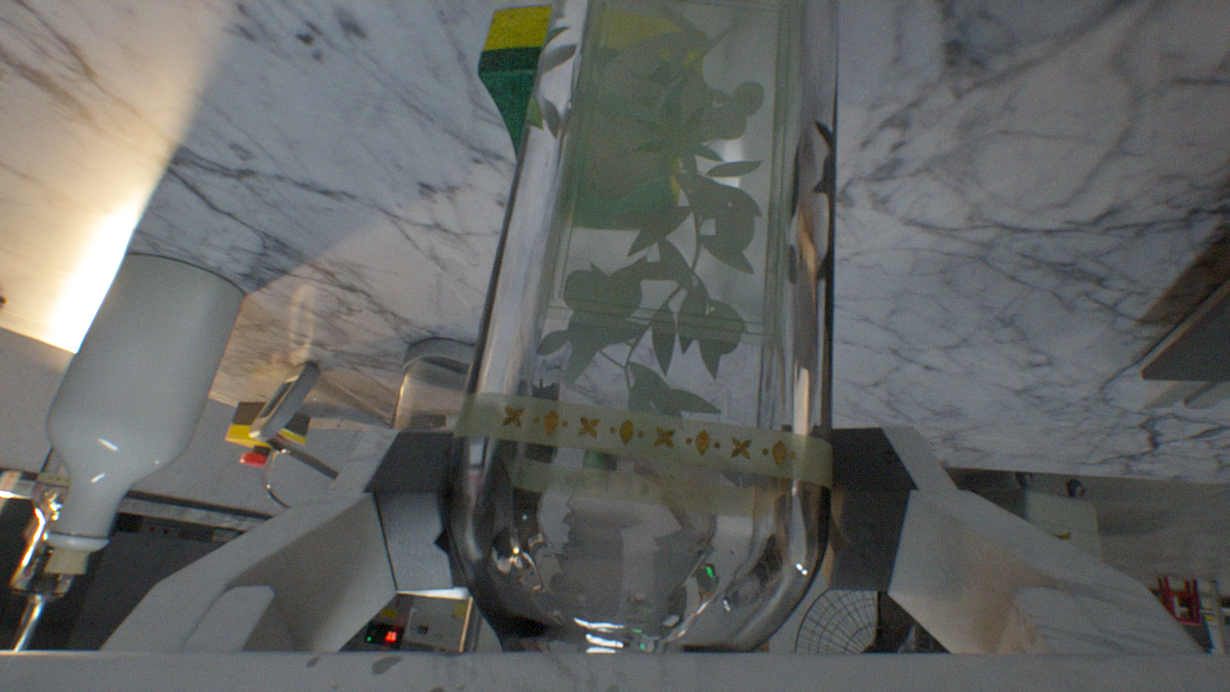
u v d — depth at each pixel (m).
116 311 0.431
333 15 0.225
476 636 0.771
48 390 1.171
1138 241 0.284
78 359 0.423
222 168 0.330
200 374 0.455
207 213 0.379
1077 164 0.244
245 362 0.699
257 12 0.228
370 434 0.097
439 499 0.086
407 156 0.298
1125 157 0.237
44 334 0.702
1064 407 0.491
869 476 0.086
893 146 0.248
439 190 0.322
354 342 0.578
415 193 0.327
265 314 0.538
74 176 0.359
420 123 0.274
